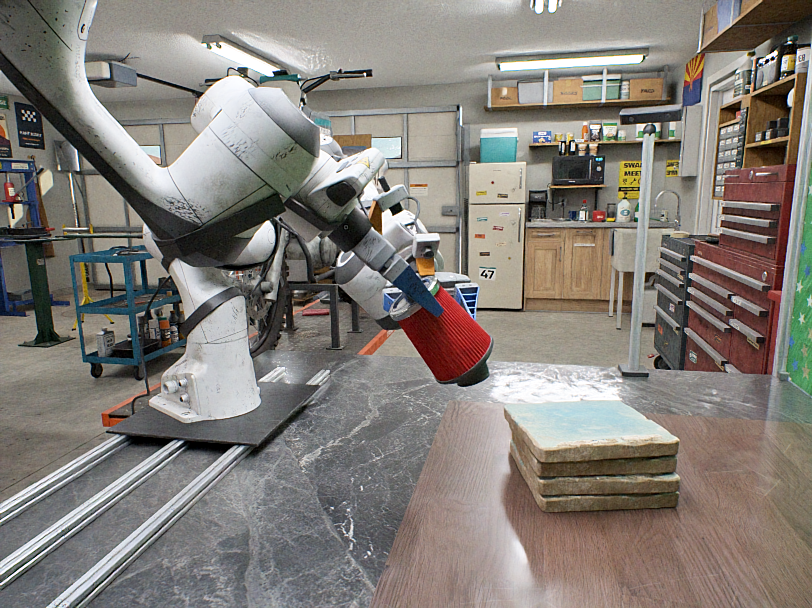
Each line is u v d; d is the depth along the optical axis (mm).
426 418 1100
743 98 3179
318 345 2787
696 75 4761
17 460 2707
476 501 799
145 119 6845
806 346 1205
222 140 491
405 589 625
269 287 2175
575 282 5646
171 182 496
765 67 2958
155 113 6855
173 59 4825
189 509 795
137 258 3726
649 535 716
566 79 5514
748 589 617
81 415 3249
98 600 619
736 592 613
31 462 2685
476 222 5695
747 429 1023
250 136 488
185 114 6777
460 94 6074
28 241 4600
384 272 605
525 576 643
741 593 612
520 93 5632
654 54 4871
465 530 732
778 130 2856
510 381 1305
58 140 7009
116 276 7400
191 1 3372
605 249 5523
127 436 996
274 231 1021
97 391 3642
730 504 783
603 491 763
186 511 786
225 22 3791
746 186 2353
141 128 6915
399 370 1396
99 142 462
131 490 842
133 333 3720
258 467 913
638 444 751
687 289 3043
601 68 5421
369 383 1305
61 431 3033
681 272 3192
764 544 694
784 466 886
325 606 605
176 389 1075
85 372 4036
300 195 594
